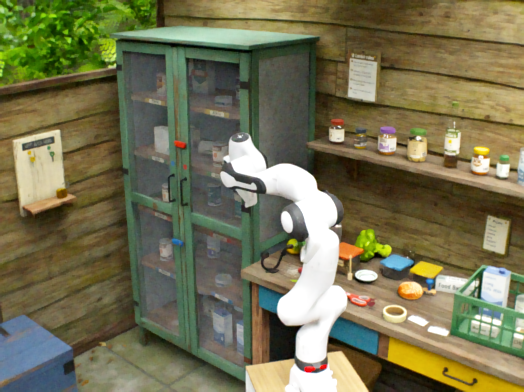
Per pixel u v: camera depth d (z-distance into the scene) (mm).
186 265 3379
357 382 2361
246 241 3026
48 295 3576
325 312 2193
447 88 2729
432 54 2733
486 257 2798
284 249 2877
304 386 2228
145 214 3723
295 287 2175
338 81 3092
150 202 3445
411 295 2629
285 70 2961
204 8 3550
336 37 3038
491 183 2463
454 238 2887
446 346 2307
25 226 3379
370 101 2964
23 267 3414
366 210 3177
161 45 3083
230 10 3428
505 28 2487
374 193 3116
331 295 2208
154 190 3739
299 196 2105
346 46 3011
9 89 3097
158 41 3059
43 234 3474
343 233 3308
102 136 3647
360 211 3201
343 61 3039
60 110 3394
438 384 3128
